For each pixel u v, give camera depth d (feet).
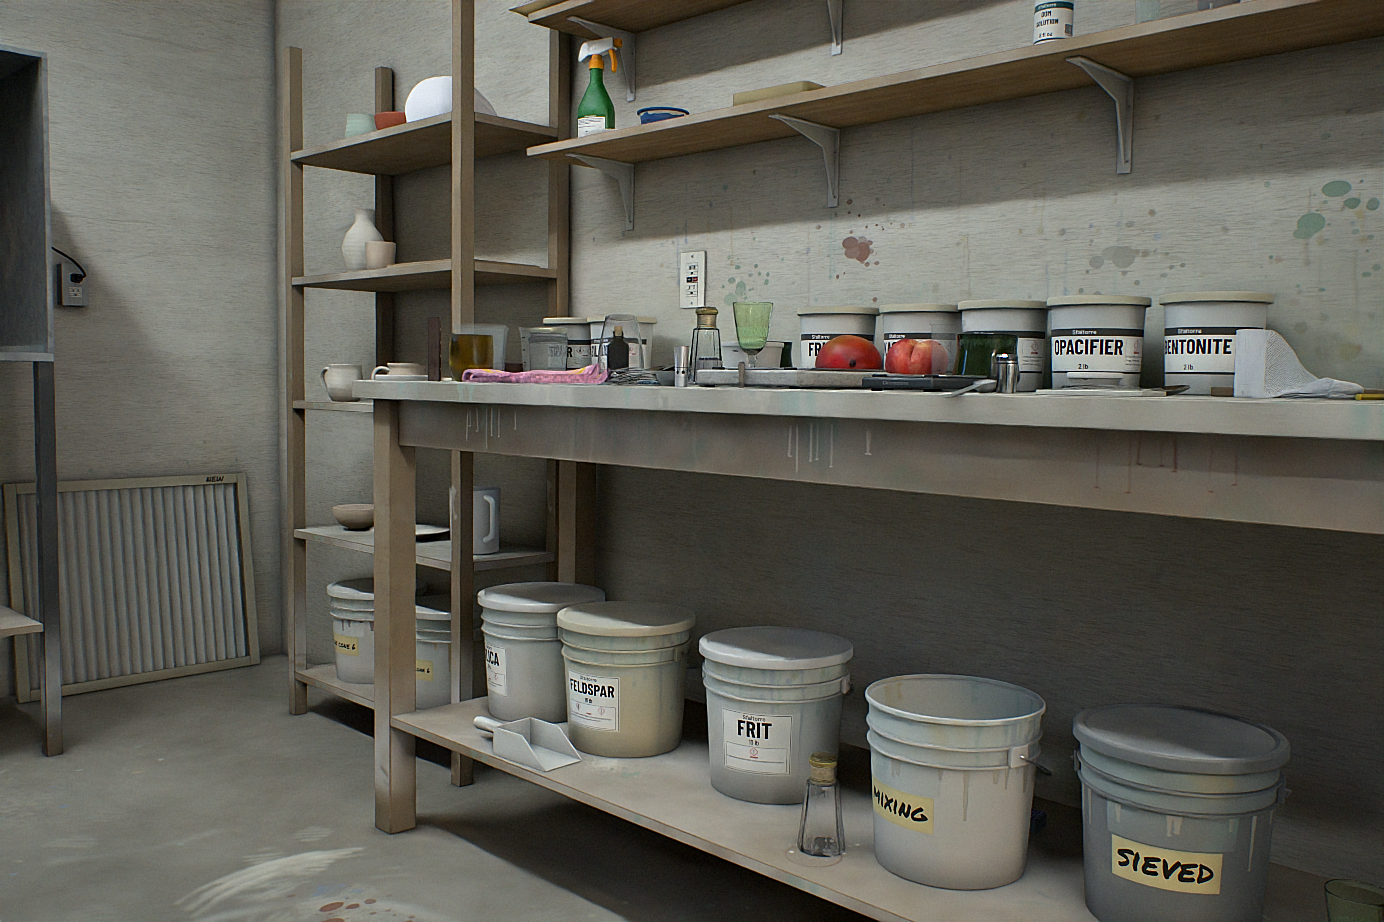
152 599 11.624
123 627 11.397
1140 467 4.224
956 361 5.624
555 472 9.170
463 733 7.386
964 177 6.726
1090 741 4.853
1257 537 5.687
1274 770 4.695
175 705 10.736
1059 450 4.438
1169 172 5.913
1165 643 6.021
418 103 8.798
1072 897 5.155
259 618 12.621
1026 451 4.534
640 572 8.752
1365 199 5.306
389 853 7.489
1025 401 4.348
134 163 11.449
